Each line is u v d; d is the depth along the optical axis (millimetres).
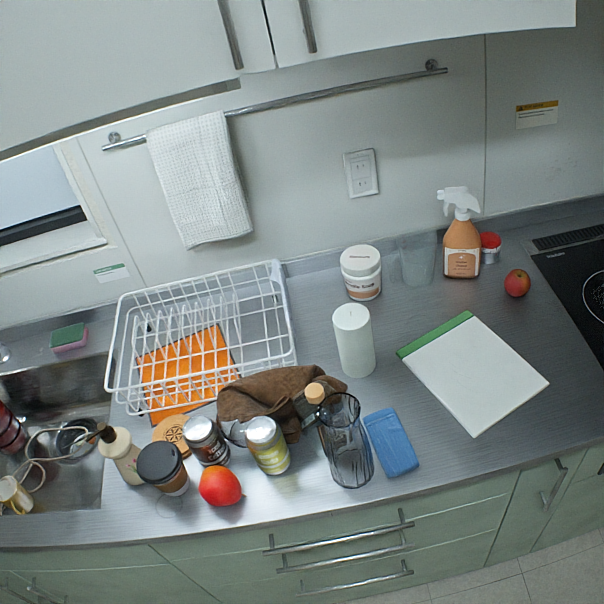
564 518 1214
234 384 980
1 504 1188
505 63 1030
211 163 1051
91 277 1284
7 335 1362
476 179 1228
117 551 976
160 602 1256
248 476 962
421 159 1176
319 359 1138
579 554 1416
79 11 568
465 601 1408
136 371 1210
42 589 1165
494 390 981
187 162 1052
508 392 971
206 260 1296
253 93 1025
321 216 1251
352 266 1178
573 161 1219
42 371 1293
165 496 957
